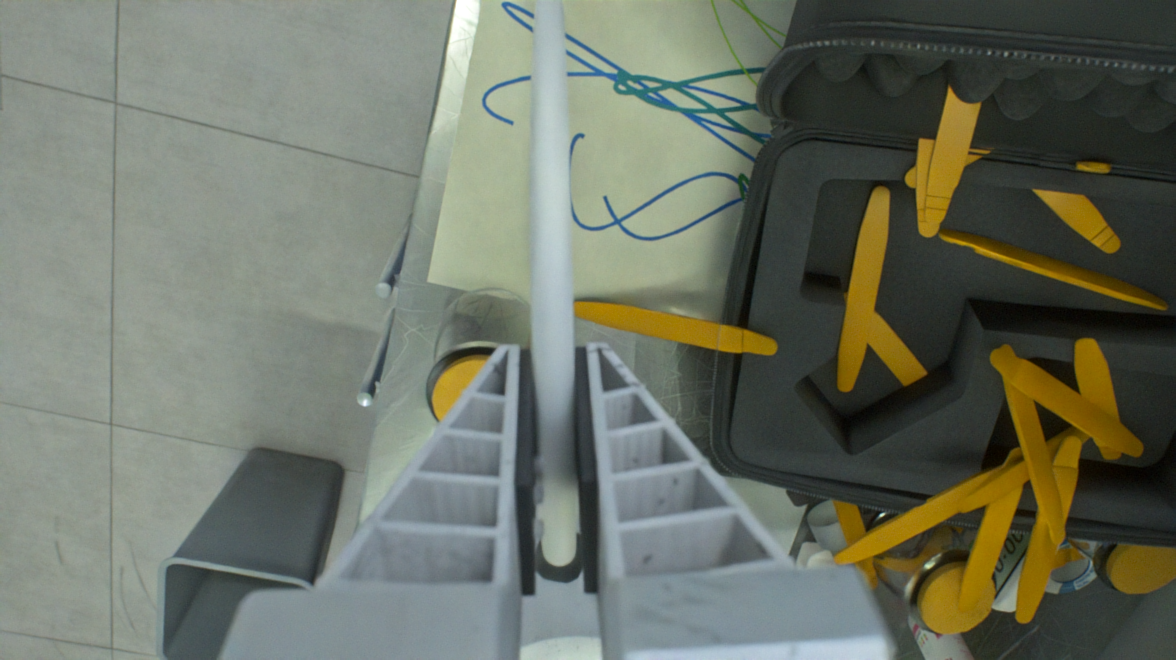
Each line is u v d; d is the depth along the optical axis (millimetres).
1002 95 343
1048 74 292
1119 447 442
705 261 477
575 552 159
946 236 429
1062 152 365
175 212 1311
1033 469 430
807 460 468
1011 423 481
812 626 77
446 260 468
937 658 577
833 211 445
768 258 420
